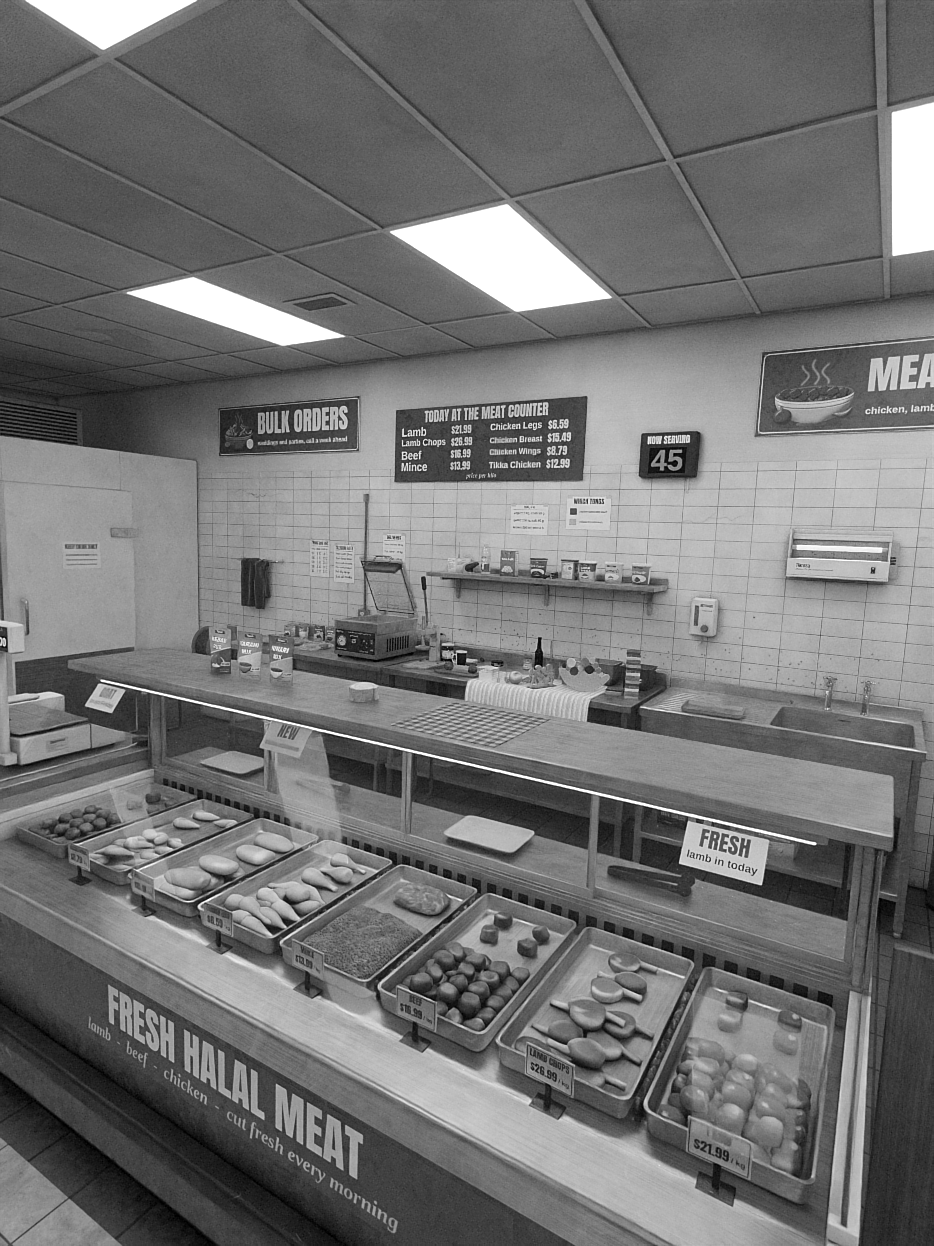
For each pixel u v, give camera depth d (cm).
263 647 523.0
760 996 161.8
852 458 375.3
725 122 215.5
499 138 227.9
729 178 248.2
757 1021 156.1
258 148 239.2
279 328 450.9
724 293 362.6
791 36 178.4
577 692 407.1
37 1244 176.6
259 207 283.0
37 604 523.4
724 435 407.1
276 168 252.5
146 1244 177.4
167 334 478.3
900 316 359.1
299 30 182.3
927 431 357.5
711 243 302.5
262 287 376.0
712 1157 115.3
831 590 385.6
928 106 203.4
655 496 430.2
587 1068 137.8
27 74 204.8
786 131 217.9
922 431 358.5
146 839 228.0
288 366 560.9
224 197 275.5
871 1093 234.4
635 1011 157.8
